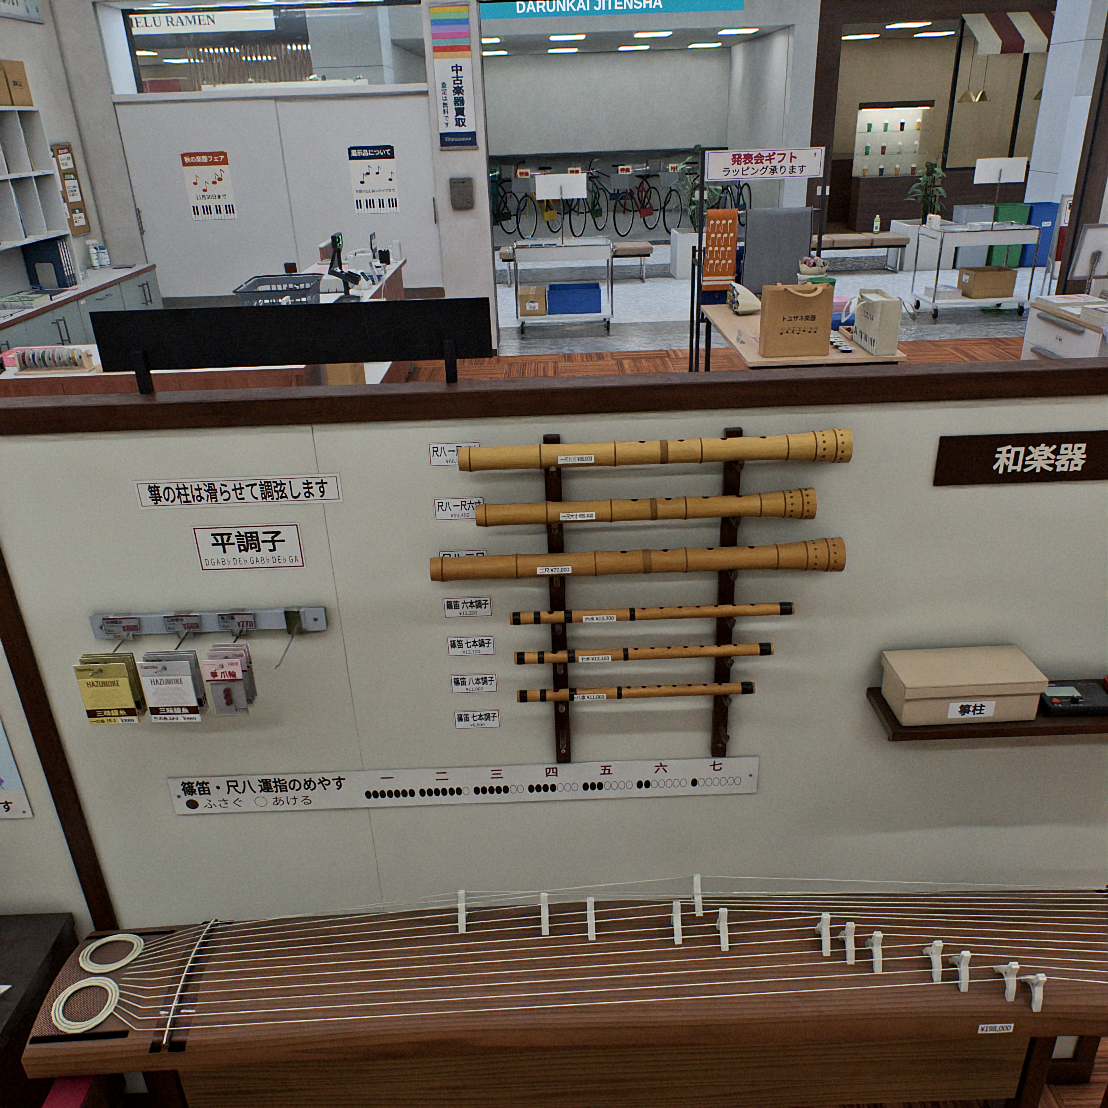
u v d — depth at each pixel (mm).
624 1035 1361
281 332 1338
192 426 1331
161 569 1435
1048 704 1456
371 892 1716
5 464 1360
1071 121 10886
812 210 5886
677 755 1598
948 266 11340
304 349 1349
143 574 1438
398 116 7296
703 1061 1701
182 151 7353
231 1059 1372
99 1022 1393
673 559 1384
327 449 1359
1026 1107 1770
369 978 1429
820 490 1398
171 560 1429
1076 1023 1366
